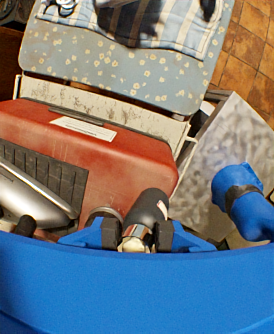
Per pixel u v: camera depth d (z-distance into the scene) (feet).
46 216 0.672
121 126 0.990
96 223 0.317
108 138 0.757
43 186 0.750
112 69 0.911
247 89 3.298
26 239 0.192
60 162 0.710
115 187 0.743
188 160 1.219
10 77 1.735
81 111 1.078
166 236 0.298
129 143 0.789
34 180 0.740
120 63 0.895
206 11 0.715
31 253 0.165
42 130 0.680
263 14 2.436
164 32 0.799
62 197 0.784
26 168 0.742
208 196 1.880
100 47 0.865
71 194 0.762
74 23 0.806
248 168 1.678
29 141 0.696
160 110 3.723
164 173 0.702
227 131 1.574
